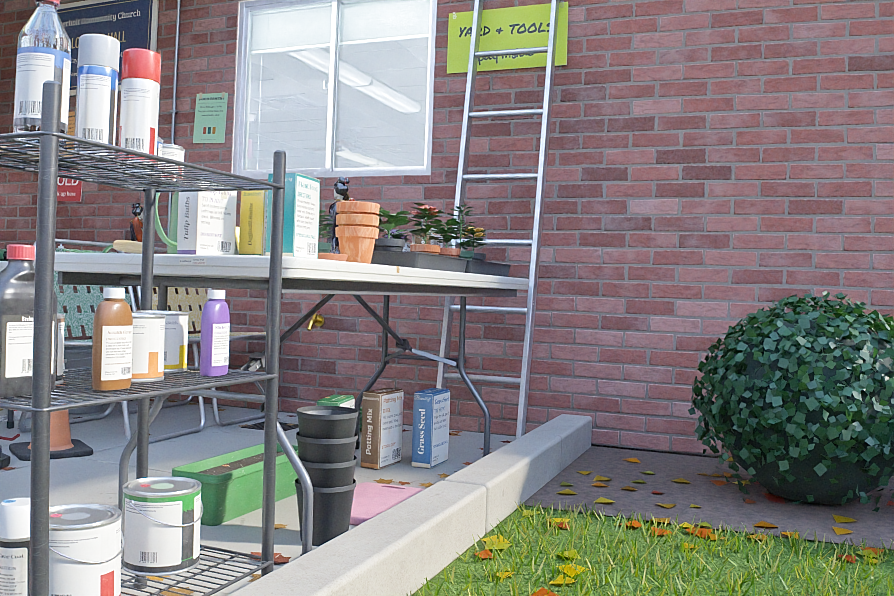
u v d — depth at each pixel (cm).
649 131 361.7
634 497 276.6
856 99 329.7
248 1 443.9
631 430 363.9
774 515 257.1
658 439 359.3
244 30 445.9
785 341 261.6
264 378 158.3
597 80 370.2
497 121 388.3
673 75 357.6
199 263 177.3
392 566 171.6
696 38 353.9
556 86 377.6
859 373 250.5
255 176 441.1
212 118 449.5
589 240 371.3
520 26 383.7
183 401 442.4
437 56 399.8
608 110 368.3
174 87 457.0
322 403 277.0
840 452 243.5
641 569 203.9
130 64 137.0
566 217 375.3
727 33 349.1
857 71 329.8
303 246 191.0
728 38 348.9
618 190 366.6
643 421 361.8
